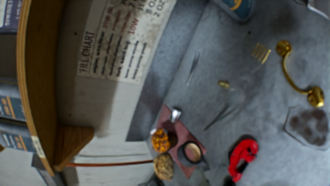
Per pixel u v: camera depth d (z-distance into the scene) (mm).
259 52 245
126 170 794
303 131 150
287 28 181
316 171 105
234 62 304
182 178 411
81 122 463
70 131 422
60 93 366
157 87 514
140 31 373
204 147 356
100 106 463
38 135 202
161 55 445
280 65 203
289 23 174
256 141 235
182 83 473
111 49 368
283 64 190
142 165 828
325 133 108
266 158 207
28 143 229
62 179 601
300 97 165
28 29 110
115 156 663
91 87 409
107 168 703
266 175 196
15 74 246
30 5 89
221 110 327
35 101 189
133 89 483
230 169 256
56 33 248
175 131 473
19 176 433
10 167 368
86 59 350
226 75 323
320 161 104
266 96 229
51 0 147
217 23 353
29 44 127
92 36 322
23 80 136
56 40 264
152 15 357
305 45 150
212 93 358
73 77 362
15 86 168
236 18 268
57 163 297
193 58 436
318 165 105
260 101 240
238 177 232
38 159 372
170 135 430
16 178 425
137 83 471
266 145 214
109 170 723
